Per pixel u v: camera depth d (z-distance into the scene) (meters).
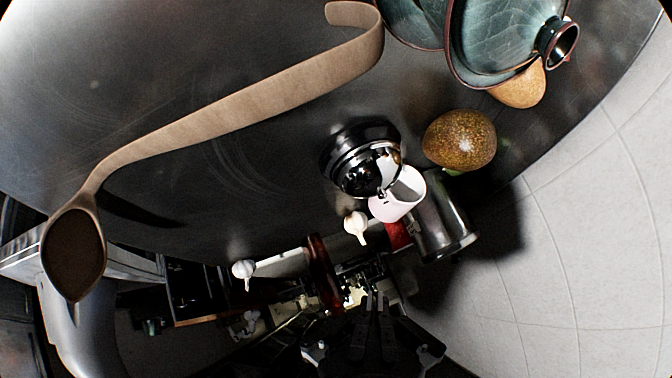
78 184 0.087
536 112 0.195
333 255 0.976
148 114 0.090
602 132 0.111
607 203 0.124
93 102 0.058
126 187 0.125
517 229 0.328
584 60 0.087
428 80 0.160
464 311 0.622
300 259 0.740
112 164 0.090
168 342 1.769
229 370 2.308
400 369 0.120
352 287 10.852
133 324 1.372
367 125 0.184
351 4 0.075
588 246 0.163
